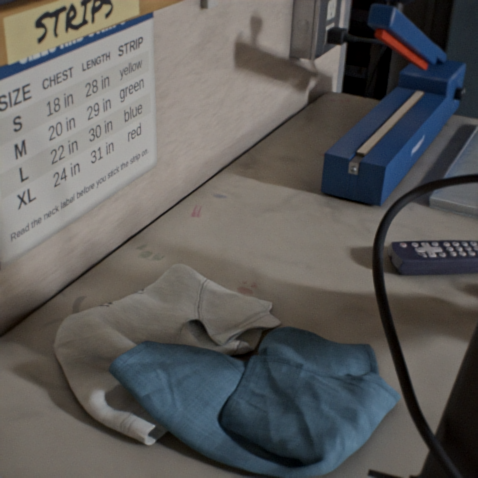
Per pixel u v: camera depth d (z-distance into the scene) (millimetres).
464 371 372
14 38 287
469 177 498
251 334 797
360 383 698
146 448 656
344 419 655
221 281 886
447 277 914
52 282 847
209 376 697
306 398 672
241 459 635
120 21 344
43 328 795
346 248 963
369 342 797
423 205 1076
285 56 1273
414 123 1173
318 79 1441
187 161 1058
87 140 837
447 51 2345
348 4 1493
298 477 619
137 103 907
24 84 727
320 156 1209
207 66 1042
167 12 919
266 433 648
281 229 999
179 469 637
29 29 292
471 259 911
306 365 732
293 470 619
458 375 376
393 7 982
